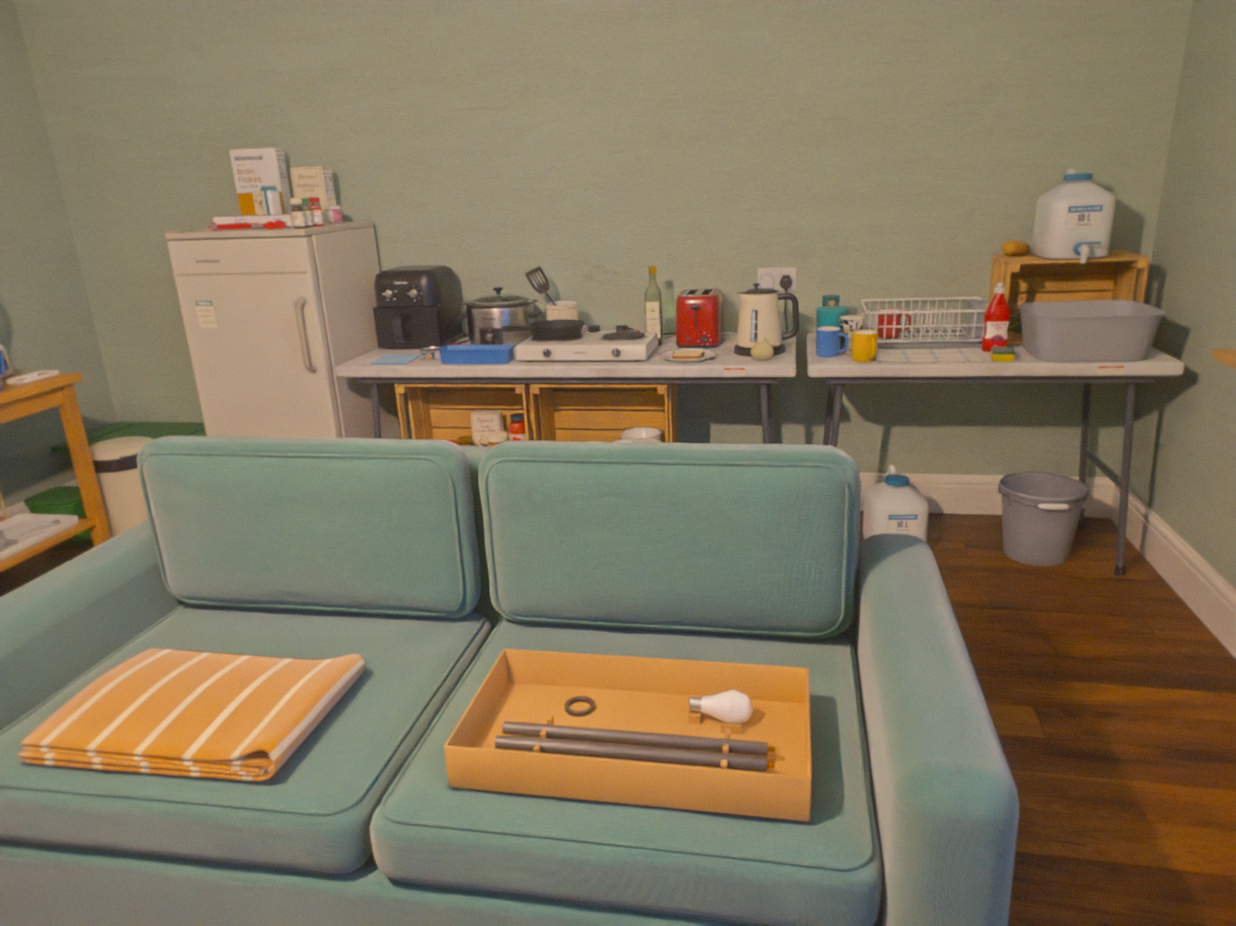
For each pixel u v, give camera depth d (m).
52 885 1.541
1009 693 2.362
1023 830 1.886
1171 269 2.997
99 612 1.892
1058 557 3.068
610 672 1.623
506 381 3.163
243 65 3.569
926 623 1.526
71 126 3.793
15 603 1.769
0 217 3.610
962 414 3.460
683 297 3.208
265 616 2.014
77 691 1.749
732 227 3.402
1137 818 1.910
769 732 1.491
